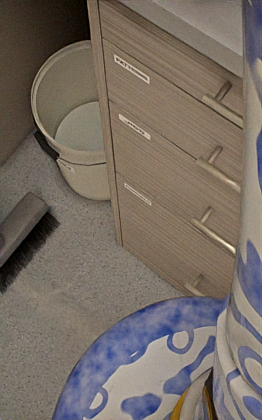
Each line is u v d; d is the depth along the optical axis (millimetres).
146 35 833
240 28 702
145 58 872
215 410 414
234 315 347
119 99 999
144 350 646
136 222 1312
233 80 780
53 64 1507
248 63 254
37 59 1576
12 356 1489
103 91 1015
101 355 649
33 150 1705
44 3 1482
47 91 1531
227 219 1043
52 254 1586
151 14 739
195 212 1102
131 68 912
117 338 656
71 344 1495
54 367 1475
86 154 1401
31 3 1442
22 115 1649
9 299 1544
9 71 1505
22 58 1521
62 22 1584
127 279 1554
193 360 637
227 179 880
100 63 960
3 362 1484
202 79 820
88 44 1521
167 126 960
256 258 303
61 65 1528
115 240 1596
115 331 663
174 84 873
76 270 1568
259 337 327
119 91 981
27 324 1518
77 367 653
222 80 794
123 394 628
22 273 1569
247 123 272
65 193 1652
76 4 1594
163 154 1031
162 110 938
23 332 1510
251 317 326
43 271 1569
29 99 1638
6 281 1562
